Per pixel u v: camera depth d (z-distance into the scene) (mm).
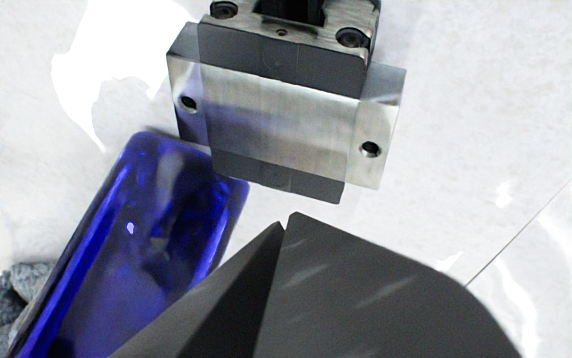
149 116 207
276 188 173
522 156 165
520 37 136
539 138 158
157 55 180
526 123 155
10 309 365
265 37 128
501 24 135
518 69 143
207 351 63
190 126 162
